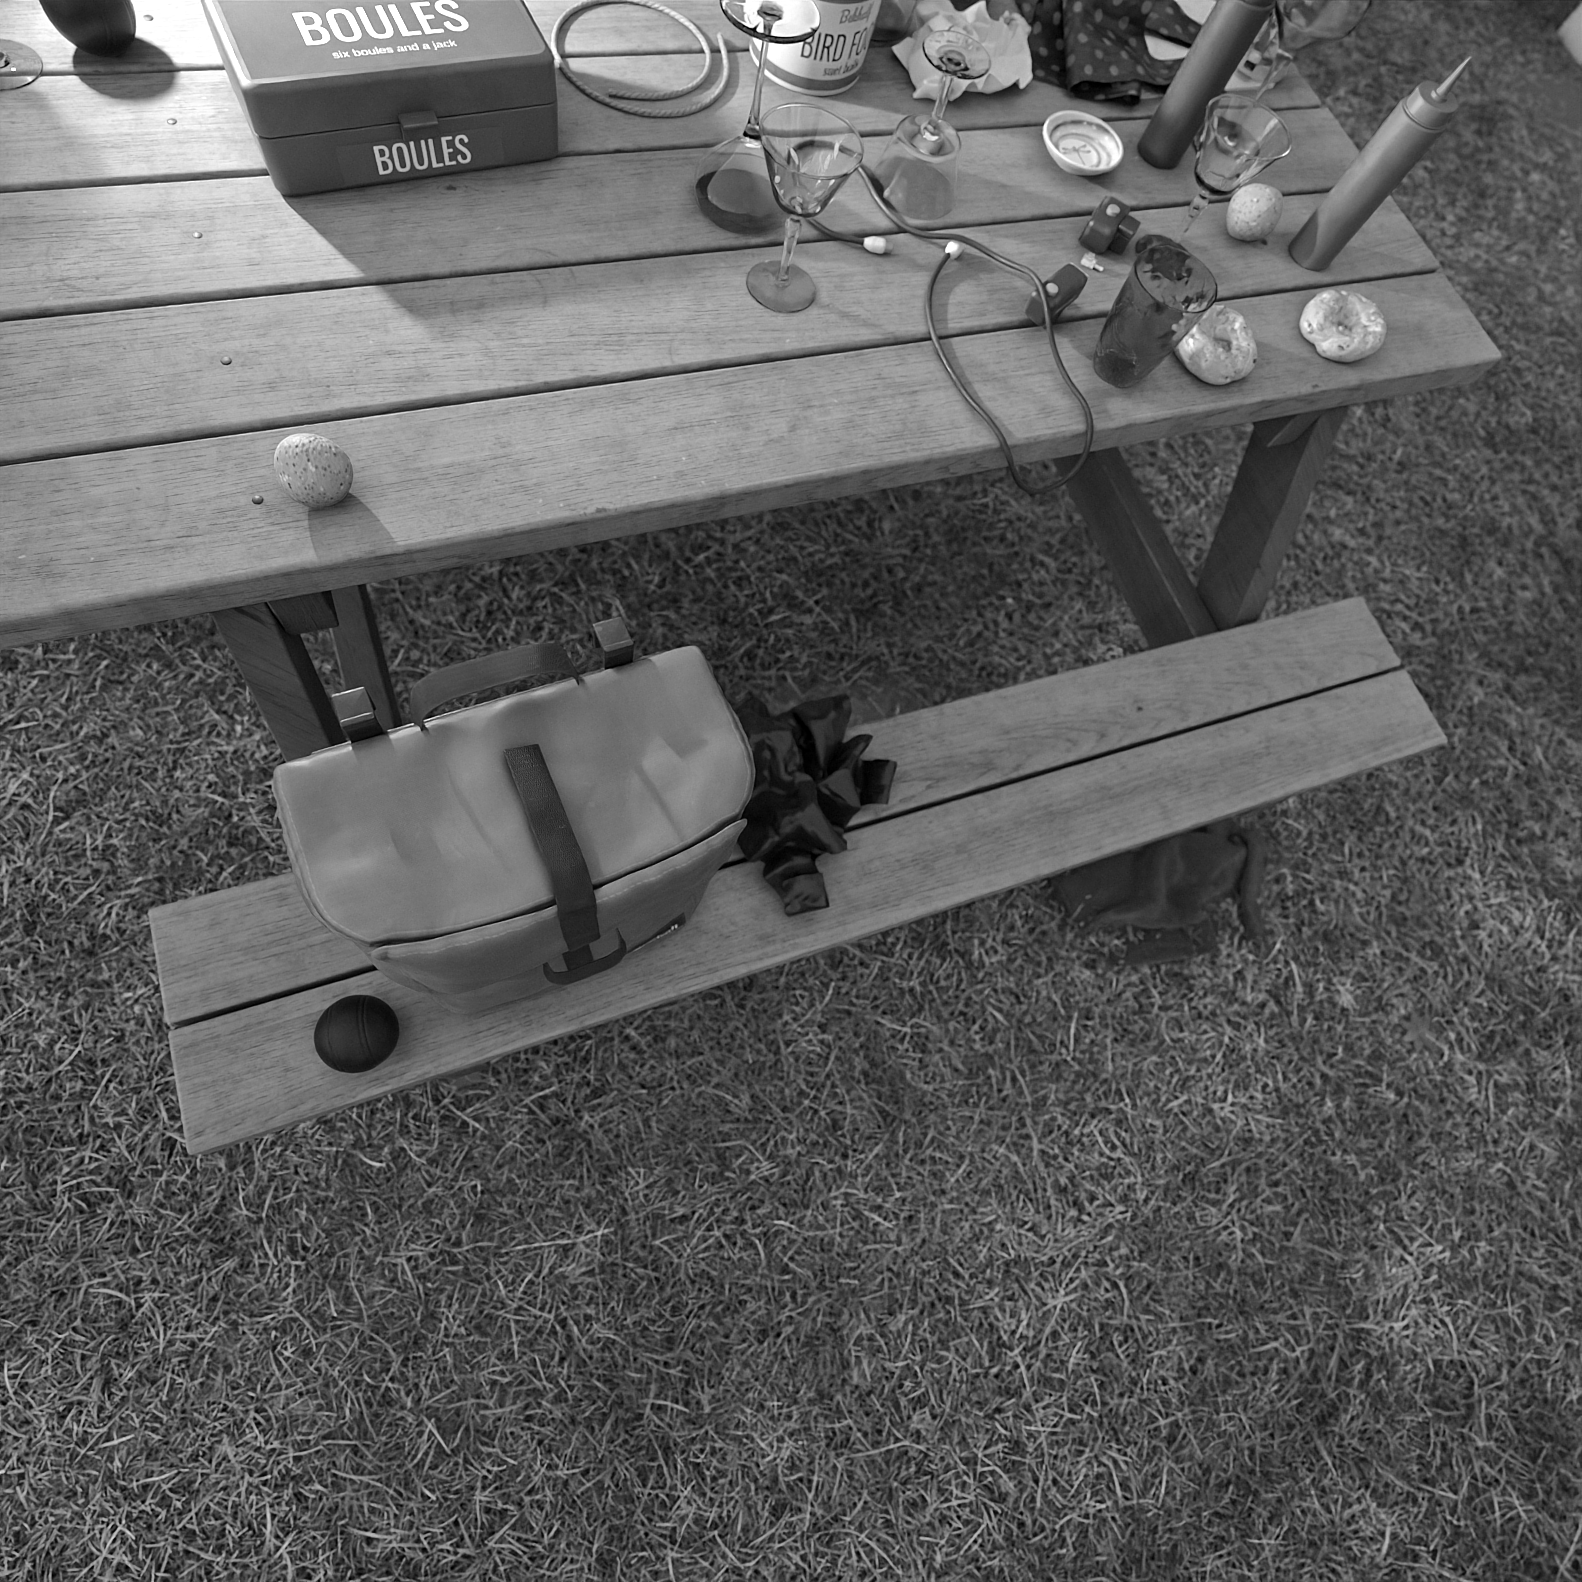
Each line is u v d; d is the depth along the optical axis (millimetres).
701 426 794
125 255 749
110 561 658
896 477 841
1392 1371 1347
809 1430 1192
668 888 609
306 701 800
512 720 598
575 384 791
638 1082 1296
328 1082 837
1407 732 1204
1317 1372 1331
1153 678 1161
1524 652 1899
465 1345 1157
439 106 782
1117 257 969
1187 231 1005
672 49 960
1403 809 1708
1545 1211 1470
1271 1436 1290
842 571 1656
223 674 1396
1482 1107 1525
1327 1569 1235
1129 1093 1425
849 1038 1376
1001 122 1014
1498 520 2028
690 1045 1326
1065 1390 1263
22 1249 1103
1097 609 1734
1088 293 941
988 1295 1280
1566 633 1935
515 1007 888
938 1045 1398
